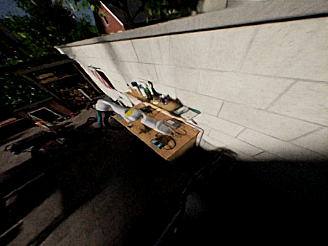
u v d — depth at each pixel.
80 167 1.822
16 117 2.591
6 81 2.541
